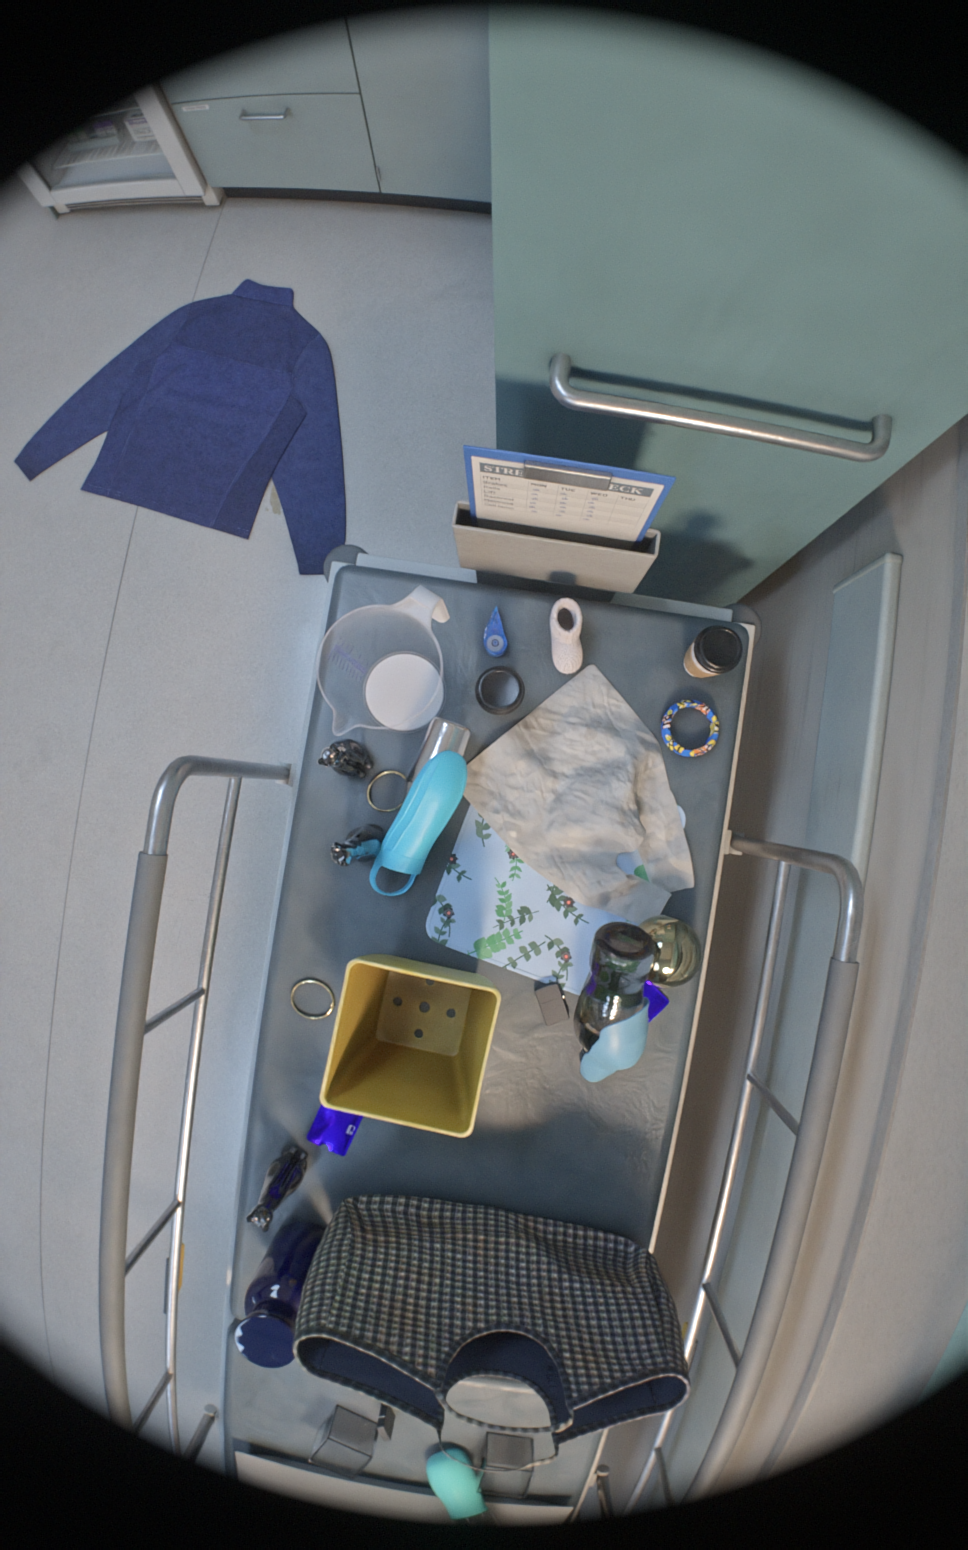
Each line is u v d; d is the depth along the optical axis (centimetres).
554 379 70.0
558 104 40.4
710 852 96.5
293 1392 92.8
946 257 46.4
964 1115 58.4
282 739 171.6
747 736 138.0
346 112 140.9
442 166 156.6
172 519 174.3
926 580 80.1
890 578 86.1
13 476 175.2
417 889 96.3
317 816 96.8
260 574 173.5
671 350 66.4
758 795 127.0
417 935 96.0
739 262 52.8
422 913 96.2
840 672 95.9
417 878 96.4
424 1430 92.4
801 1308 76.5
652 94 38.3
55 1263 165.3
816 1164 67.2
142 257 178.2
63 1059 168.0
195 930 169.5
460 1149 94.6
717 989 131.4
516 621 98.0
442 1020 95.2
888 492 92.0
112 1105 67.7
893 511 90.1
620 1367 67.5
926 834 73.4
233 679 172.3
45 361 176.8
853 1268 68.4
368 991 89.4
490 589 98.5
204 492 173.9
